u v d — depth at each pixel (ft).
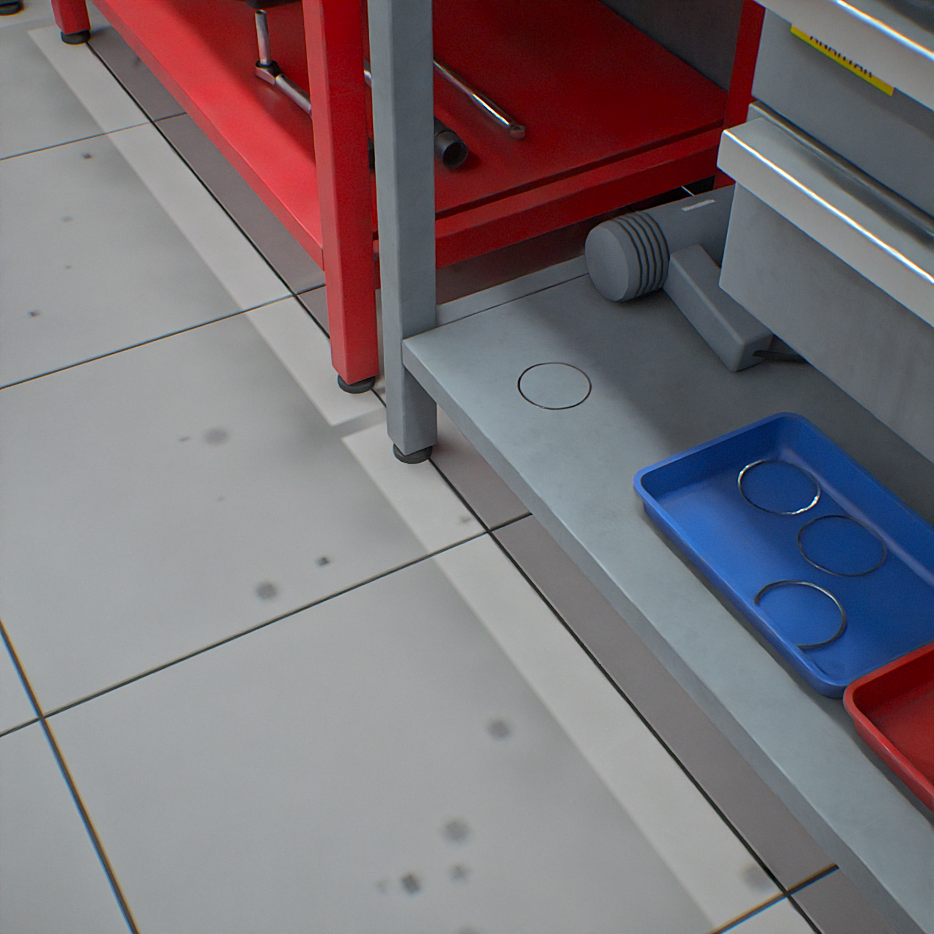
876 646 3.548
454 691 4.144
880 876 3.099
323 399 5.092
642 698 4.128
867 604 3.647
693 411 4.194
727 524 3.852
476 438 4.185
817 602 3.651
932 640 3.419
